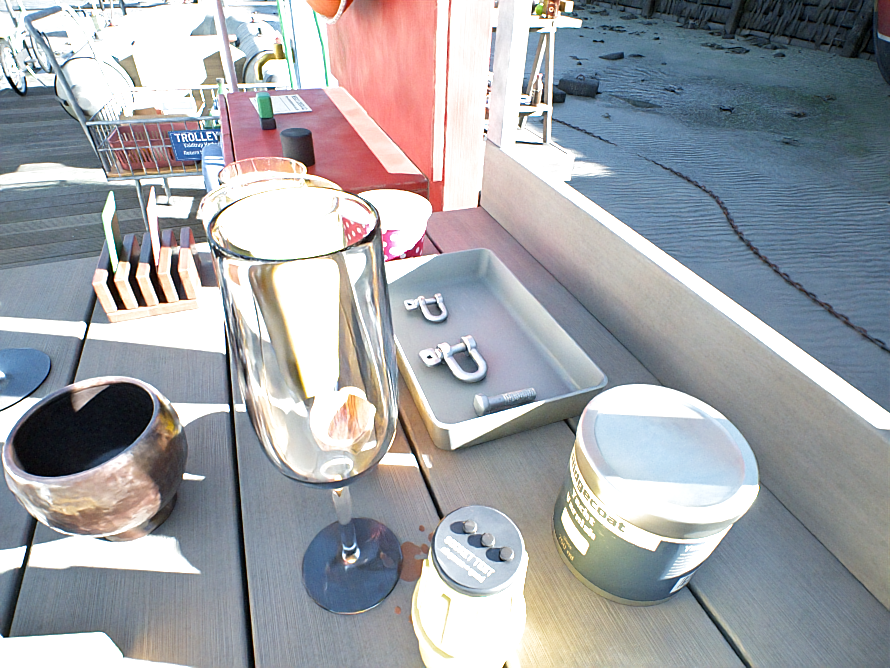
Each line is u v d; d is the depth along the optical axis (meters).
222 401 0.384
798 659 0.255
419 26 0.638
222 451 0.347
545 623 0.266
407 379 0.383
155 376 0.402
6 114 3.803
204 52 2.736
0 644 0.221
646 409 0.271
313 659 0.248
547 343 0.436
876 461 0.266
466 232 0.621
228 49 1.185
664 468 0.240
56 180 2.816
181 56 2.709
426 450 0.355
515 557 0.194
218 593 0.272
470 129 0.689
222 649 0.250
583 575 0.278
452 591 0.188
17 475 0.232
